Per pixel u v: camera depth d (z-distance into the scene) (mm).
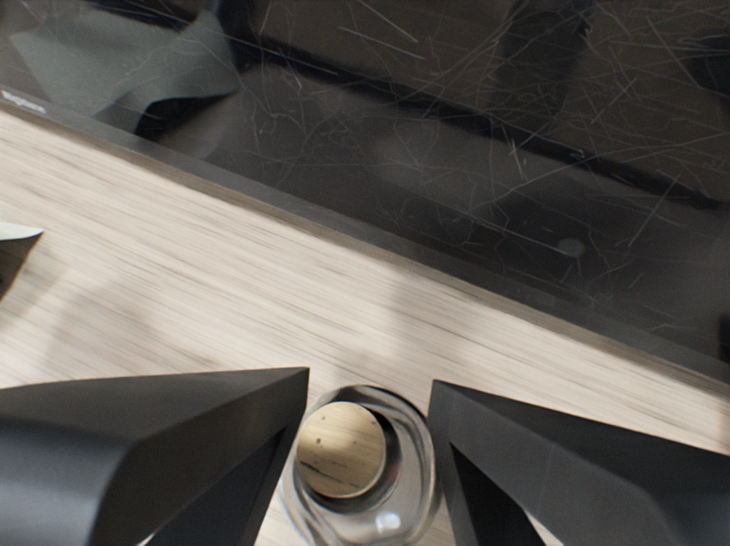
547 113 168
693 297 198
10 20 244
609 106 157
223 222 342
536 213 200
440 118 186
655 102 151
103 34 225
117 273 312
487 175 196
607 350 307
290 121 218
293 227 345
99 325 290
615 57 146
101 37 227
